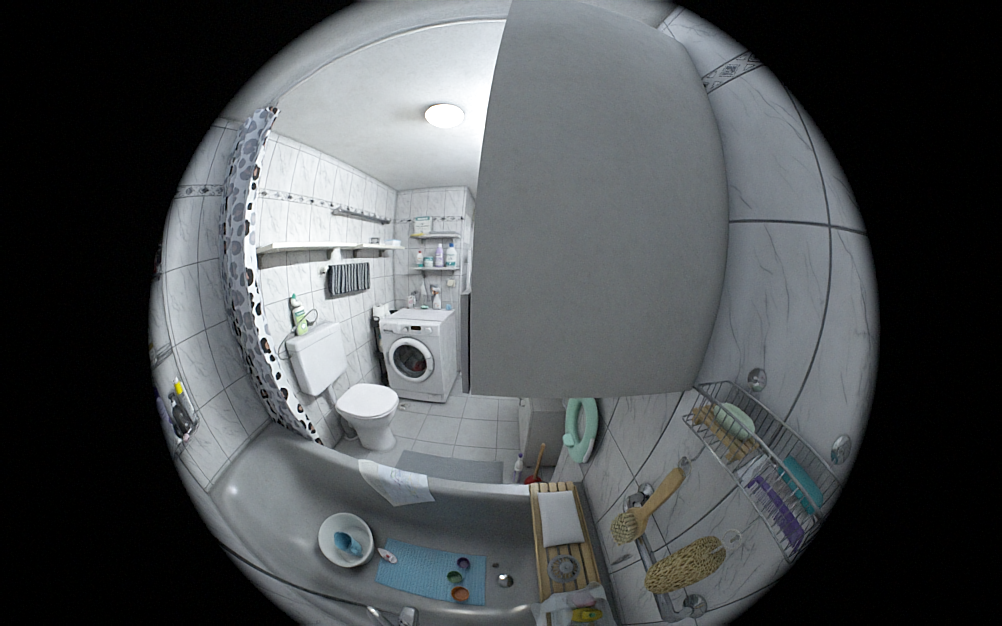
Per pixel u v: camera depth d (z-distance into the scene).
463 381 0.271
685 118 0.146
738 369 0.200
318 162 0.715
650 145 0.173
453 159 1.265
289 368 0.821
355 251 1.407
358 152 0.880
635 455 0.428
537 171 0.191
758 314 0.168
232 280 0.321
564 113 0.163
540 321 0.247
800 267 0.087
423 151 1.083
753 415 0.156
